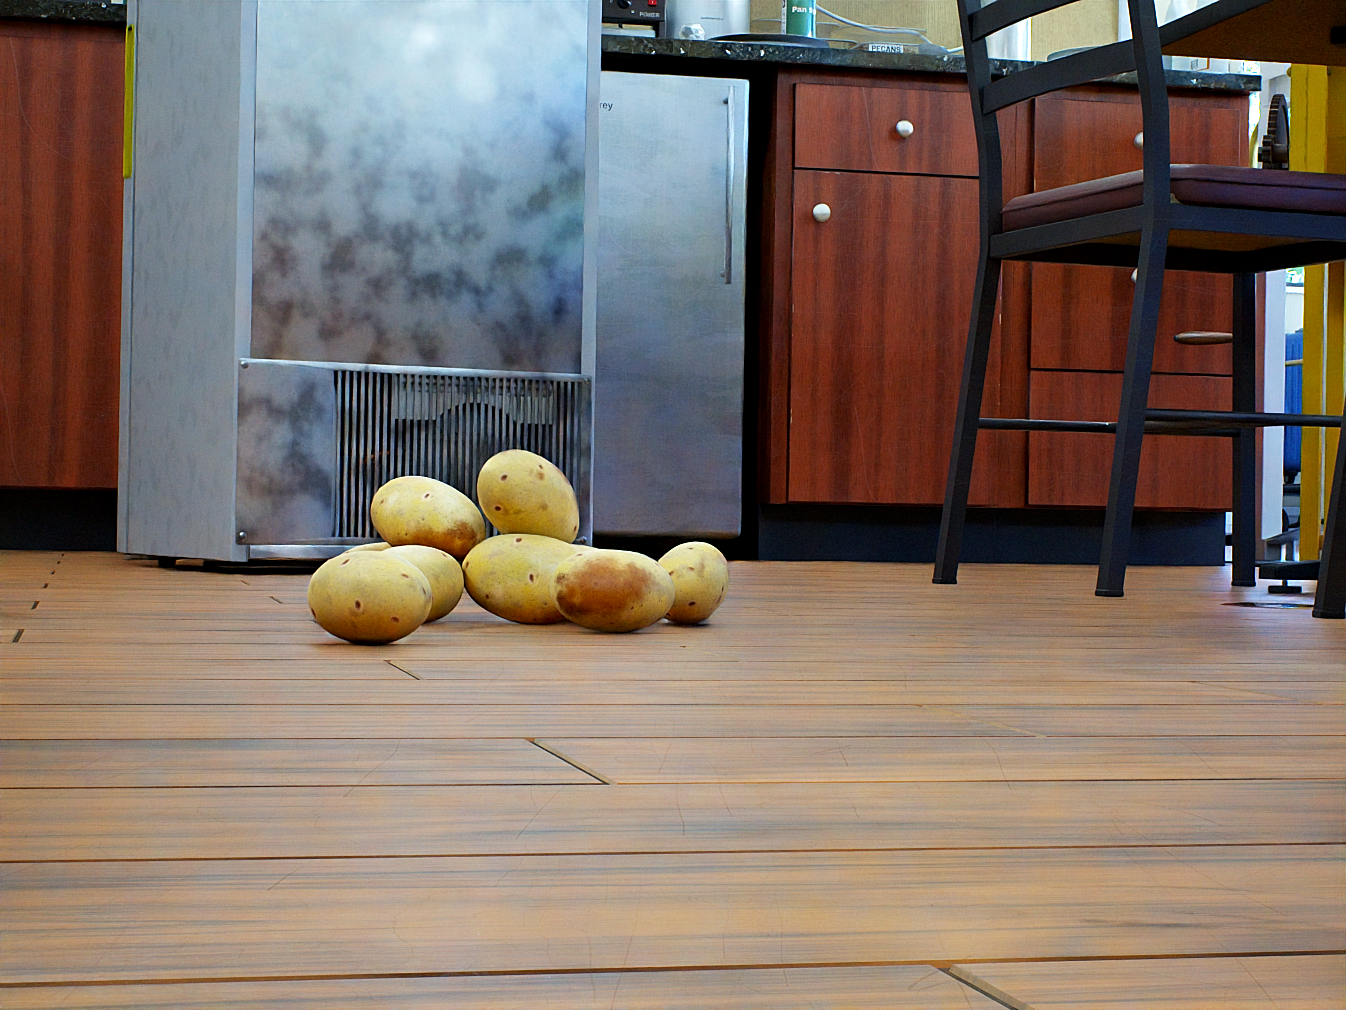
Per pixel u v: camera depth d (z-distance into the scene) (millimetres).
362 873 574
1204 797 763
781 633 1745
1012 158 4410
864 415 4326
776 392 4310
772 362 4309
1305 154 3854
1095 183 2870
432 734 926
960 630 1840
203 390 3007
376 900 536
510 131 3090
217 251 2972
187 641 1510
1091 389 4423
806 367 4303
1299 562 2964
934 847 637
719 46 4238
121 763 804
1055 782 799
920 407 4350
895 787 776
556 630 1729
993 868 601
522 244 3098
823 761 852
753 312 4439
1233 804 746
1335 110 3916
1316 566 2944
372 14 2998
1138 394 2706
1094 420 4424
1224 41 3230
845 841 646
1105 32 5127
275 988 437
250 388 2921
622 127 4253
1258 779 823
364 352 2994
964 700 1145
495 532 3079
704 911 529
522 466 1816
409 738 912
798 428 4299
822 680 1265
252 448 2923
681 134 4276
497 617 1915
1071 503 4414
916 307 4348
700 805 719
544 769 810
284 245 2943
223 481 2938
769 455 4315
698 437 4282
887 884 572
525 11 3099
